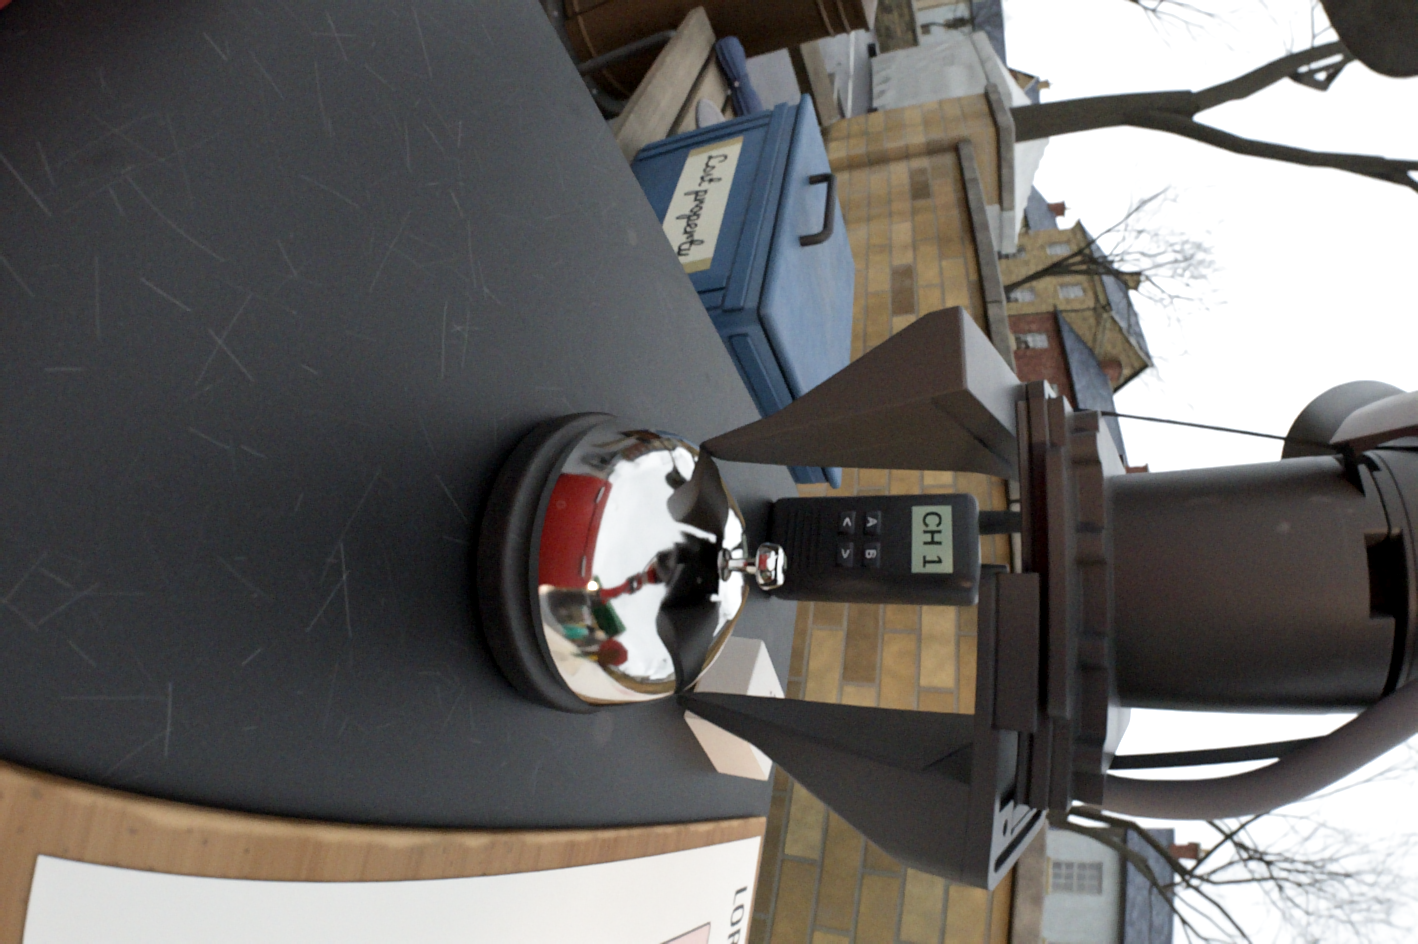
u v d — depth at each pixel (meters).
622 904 0.159
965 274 1.554
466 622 0.123
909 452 0.154
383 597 0.104
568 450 0.132
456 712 0.118
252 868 0.068
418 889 0.095
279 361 0.086
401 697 0.105
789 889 0.914
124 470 0.063
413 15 0.107
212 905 0.060
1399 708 0.061
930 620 1.092
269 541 0.084
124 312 0.063
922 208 1.781
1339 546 0.077
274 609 0.084
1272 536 0.086
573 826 0.151
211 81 0.070
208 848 0.062
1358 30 0.841
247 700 0.077
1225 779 0.085
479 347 0.131
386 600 0.105
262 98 0.079
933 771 0.102
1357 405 0.117
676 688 0.137
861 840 0.921
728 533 0.138
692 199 0.622
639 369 0.199
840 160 2.044
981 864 0.088
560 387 0.159
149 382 0.066
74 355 0.056
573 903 0.138
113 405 0.062
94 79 0.053
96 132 0.055
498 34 0.133
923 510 0.289
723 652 0.238
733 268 0.512
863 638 1.123
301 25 0.083
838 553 0.294
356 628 0.098
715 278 0.515
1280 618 0.082
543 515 0.121
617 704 0.133
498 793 0.127
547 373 0.154
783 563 0.139
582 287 0.170
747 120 0.690
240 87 0.075
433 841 0.101
